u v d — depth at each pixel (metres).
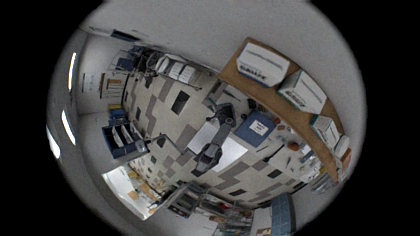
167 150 2.489
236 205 1.930
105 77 1.953
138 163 3.949
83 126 1.263
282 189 1.296
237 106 0.766
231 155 0.882
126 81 3.037
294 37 0.096
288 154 0.614
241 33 0.233
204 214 1.262
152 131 2.624
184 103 2.012
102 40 0.803
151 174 3.529
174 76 1.498
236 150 0.856
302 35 0.068
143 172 4.031
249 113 0.736
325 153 0.140
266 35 0.169
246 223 0.971
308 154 0.493
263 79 0.198
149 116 2.573
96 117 2.078
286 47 0.158
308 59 0.122
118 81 2.608
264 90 0.253
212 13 0.165
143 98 2.604
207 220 1.161
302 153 0.541
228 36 0.300
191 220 1.048
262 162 1.536
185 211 1.100
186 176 2.420
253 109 0.686
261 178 1.557
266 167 1.504
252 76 0.228
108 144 1.489
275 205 0.984
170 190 2.646
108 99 2.620
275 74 0.140
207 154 0.397
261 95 0.259
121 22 0.227
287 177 1.272
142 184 4.135
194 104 1.924
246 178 1.703
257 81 0.244
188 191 1.754
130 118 3.218
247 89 0.273
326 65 0.069
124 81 2.942
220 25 0.233
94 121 1.882
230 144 0.871
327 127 0.100
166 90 2.166
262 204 1.536
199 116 1.920
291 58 0.187
